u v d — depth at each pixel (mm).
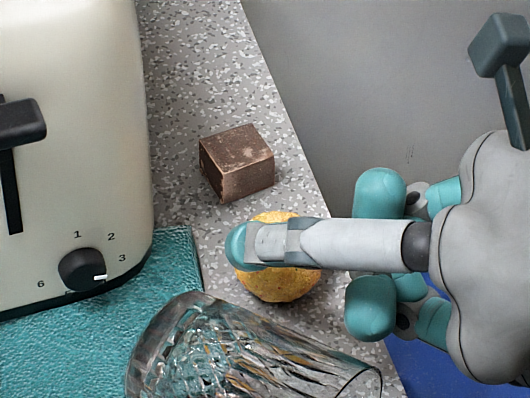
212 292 841
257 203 885
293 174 901
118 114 748
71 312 820
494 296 670
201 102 939
